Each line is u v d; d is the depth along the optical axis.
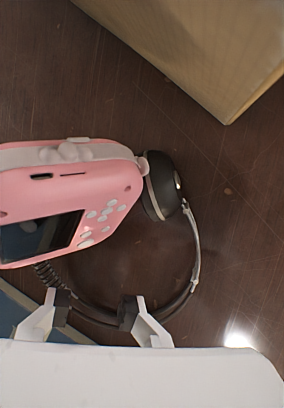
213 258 0.210
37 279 0.253
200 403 0.103
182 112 0.194
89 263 0.236
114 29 0.171
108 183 0.117
